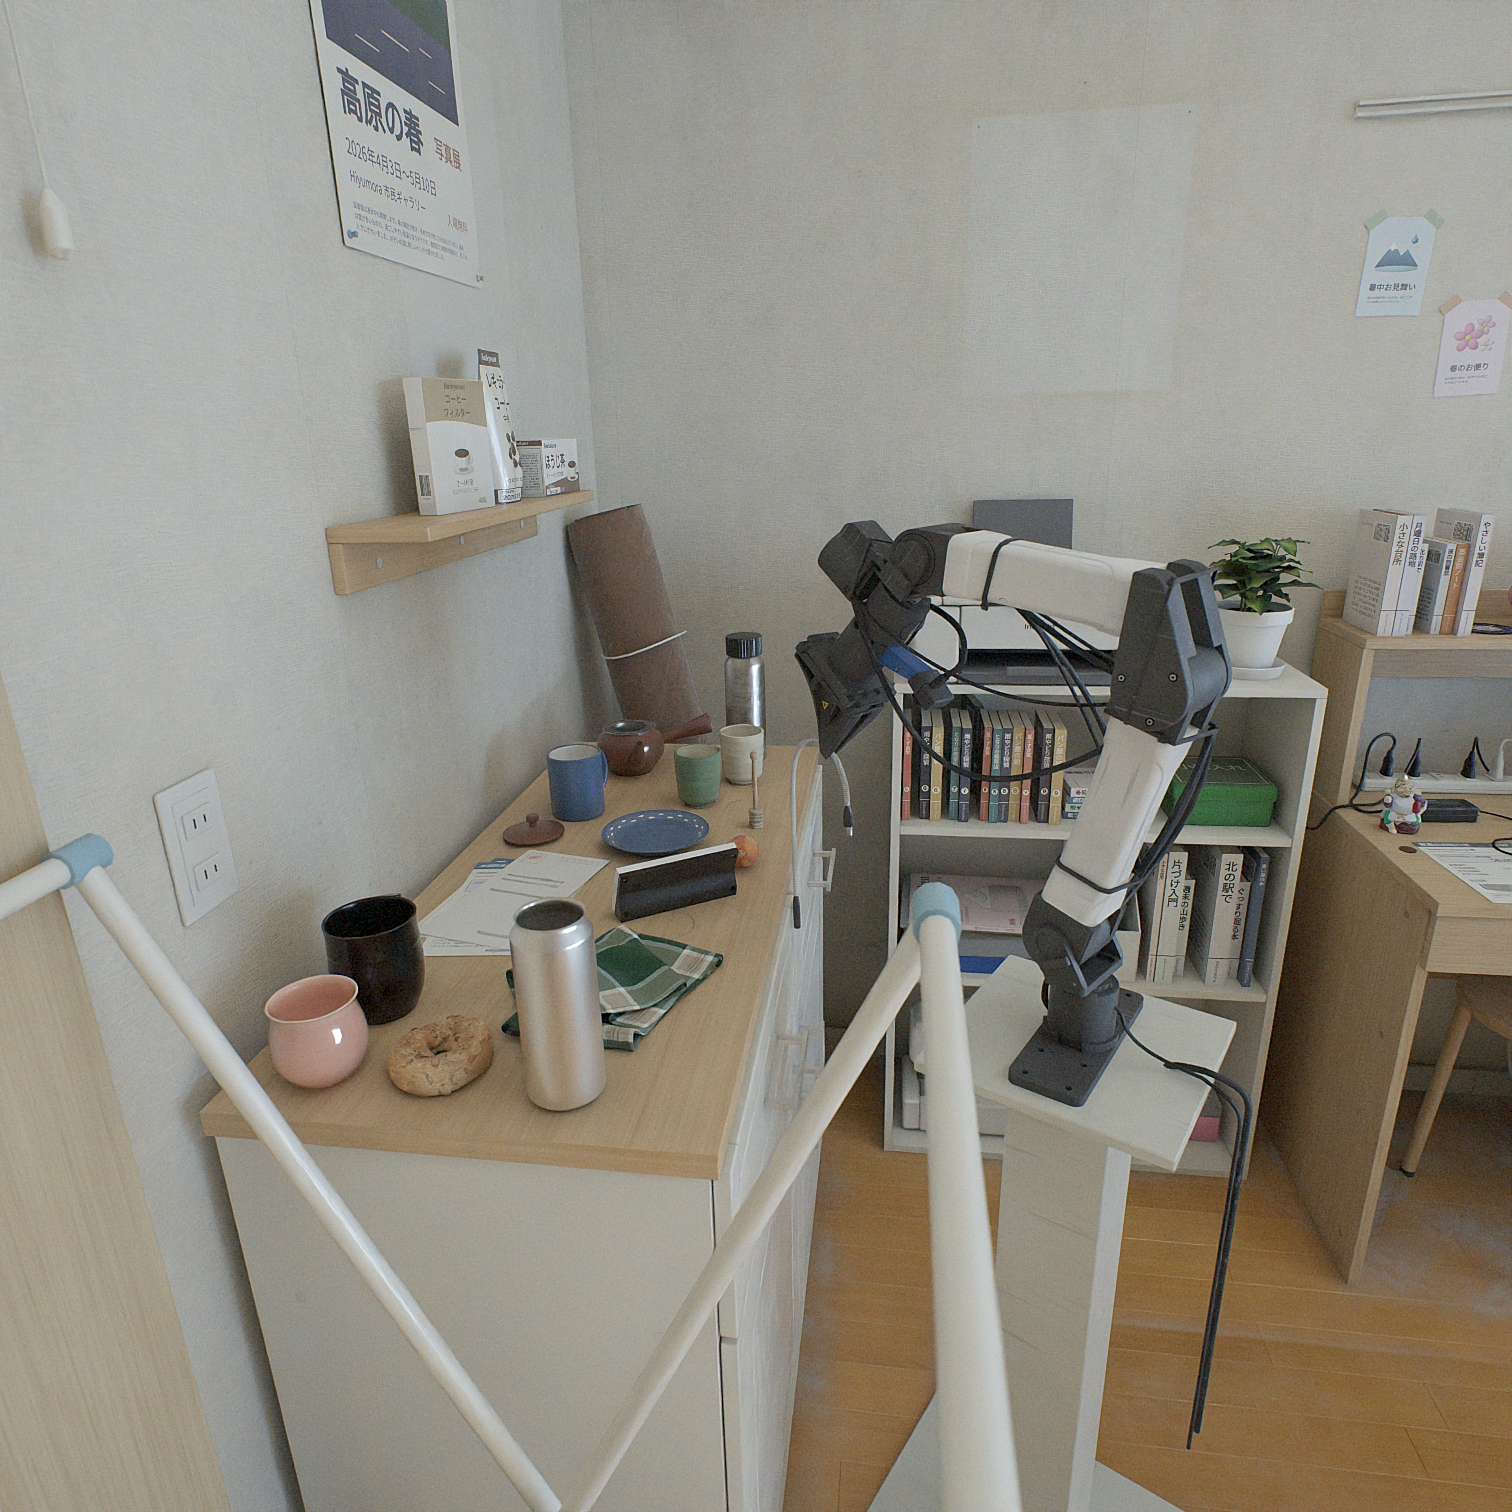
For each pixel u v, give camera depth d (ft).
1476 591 5.152
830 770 6.700
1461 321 5.334
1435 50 4.983
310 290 3.214
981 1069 2.987
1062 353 5.675
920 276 5.657
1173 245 5.423
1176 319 5.535
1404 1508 4.212
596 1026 2.586
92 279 2.346
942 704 3.173
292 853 3.181
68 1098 2.137
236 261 2.853
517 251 4.938
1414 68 5.019
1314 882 5.802
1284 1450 4.461
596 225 5.826
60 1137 2.119
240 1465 2.986
